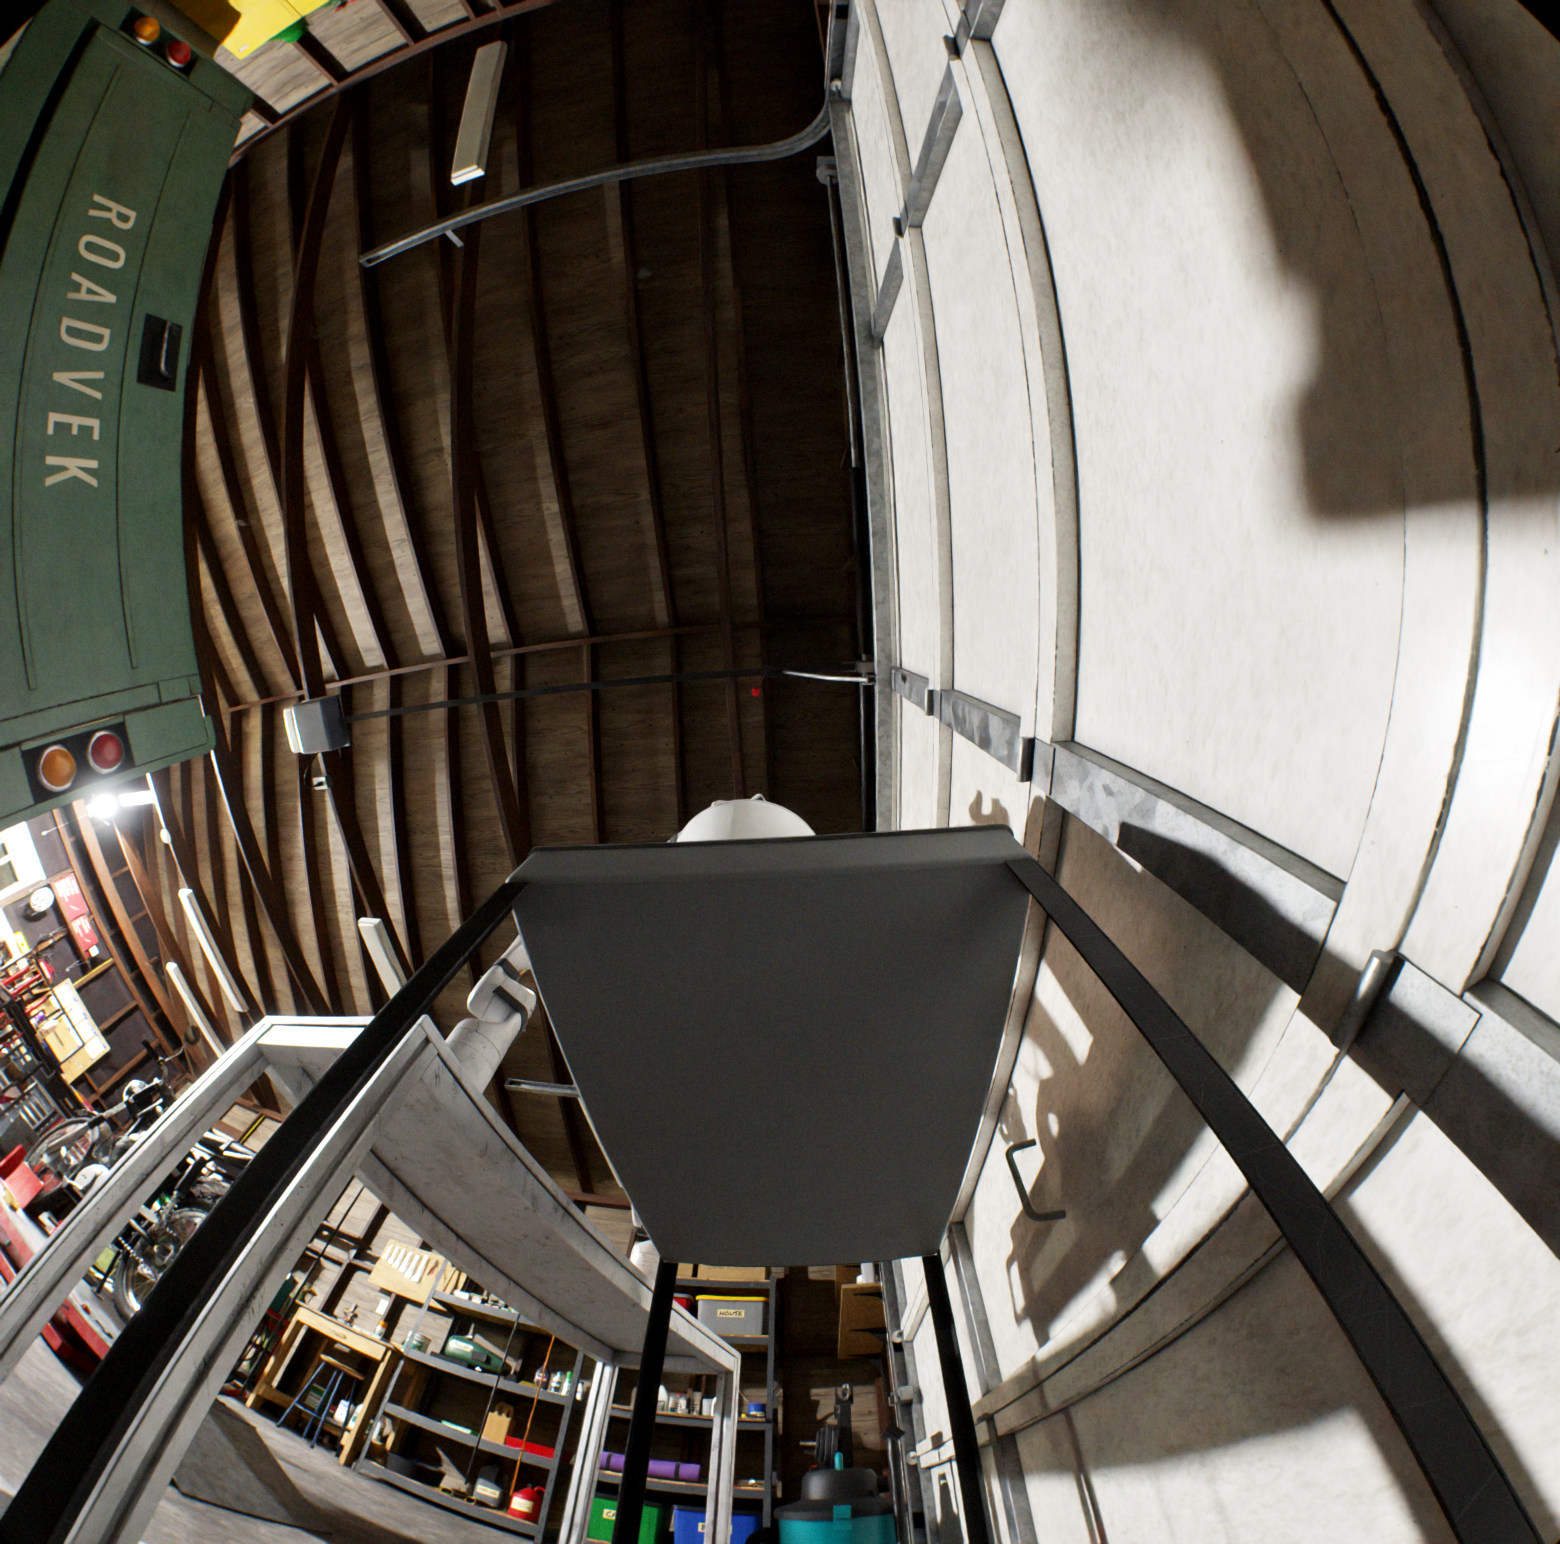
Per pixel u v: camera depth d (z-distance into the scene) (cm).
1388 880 16.3
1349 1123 15.9
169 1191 81.6
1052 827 61.5
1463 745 12.0
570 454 273.3
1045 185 32.7
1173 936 39.0
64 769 37.8
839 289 151.8
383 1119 33.4
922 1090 50.1
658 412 262.2
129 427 38.8
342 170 126.7
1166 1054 19.5
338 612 318.3
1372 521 16.2
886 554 144.4
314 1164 25.0
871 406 129.7
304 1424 106.6
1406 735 15.1
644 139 157.0
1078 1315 38.1
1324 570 20.6
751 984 45.2
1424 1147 11.8
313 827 357.1
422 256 182.1
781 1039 47.4
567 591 325.8
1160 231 22.5
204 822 363.7
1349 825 20.9
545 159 157.2
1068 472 47.8
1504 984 9.7
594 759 336.1
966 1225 90.8
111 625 46.2
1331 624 21.0
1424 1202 10.4
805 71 131.0
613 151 160.0
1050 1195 56.6
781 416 266.2
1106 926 50.8
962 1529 48.2
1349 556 18.5
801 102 145.3
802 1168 55.0
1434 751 13.5
